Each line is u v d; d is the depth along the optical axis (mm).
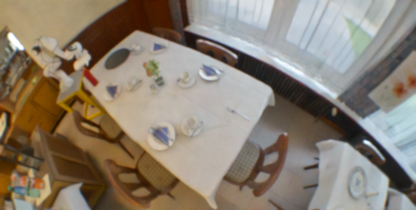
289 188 1414
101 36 1710
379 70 651
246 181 1075
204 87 1114
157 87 1127
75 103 2002
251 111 1018
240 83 1128
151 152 898
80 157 1324
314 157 1551
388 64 560
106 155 1608
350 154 829
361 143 806
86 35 1471
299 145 1635
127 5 1759
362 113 1052
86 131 970
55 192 676
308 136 1681
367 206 606
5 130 712
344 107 1192
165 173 1088
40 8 628
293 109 1862
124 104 1065
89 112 1906
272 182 752
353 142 1387
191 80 1134
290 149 1619
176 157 885
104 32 1716
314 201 842
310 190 1375
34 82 1114
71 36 1270
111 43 1949
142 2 1953
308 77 1361
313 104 1526
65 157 1014
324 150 1131
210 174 837
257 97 1069
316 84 1321
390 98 655
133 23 2089
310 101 1584
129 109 1044
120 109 1046
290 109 1863
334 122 1651
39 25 743
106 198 1358
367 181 703
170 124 961
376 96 777
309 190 1376
